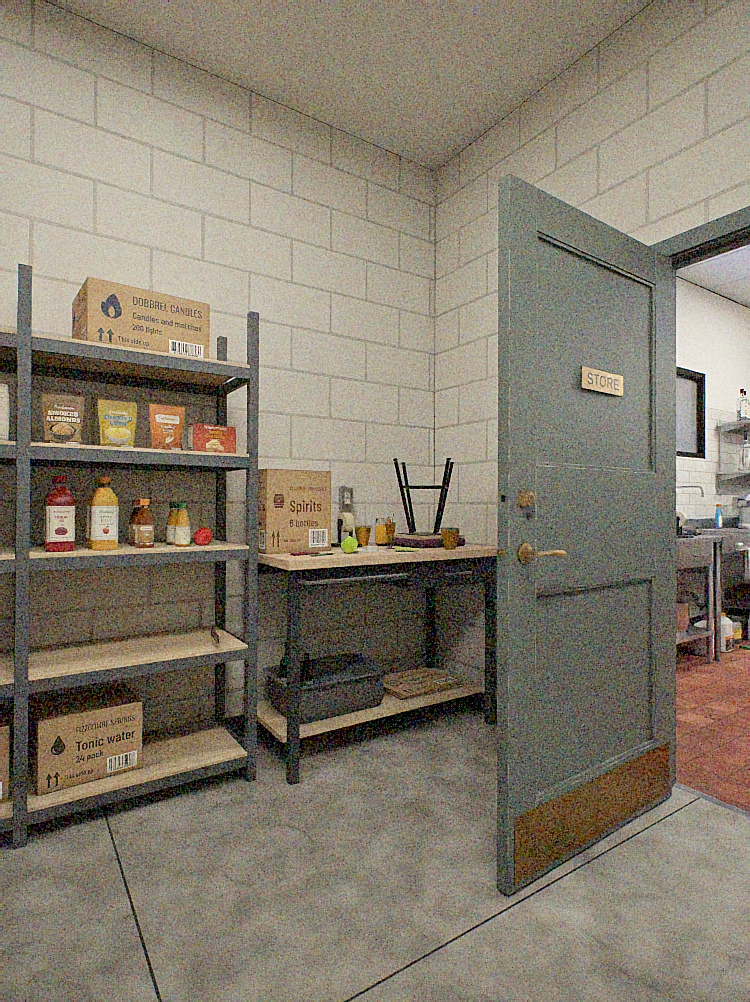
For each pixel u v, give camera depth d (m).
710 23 2.017
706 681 3.497
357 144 3.027
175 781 2.052
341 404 2.964
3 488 2.126
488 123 2.911
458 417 3.145
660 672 2.057
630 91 2.278
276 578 2.751
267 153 2.735
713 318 5.222
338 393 2.954
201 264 2.552
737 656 4.073
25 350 1.795
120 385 2.358
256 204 2.702
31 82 2.183
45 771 1.883
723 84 1.977
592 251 1.813
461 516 3.116
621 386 1.905
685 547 3.648
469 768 2.331
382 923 1.469
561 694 1.730
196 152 2.540
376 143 3.076
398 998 1.246
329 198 2.927
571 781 1.742
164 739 2.325
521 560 1.588
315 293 2.879
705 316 5.138
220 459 2.152
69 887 1.601
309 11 2.252
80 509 2.273
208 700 2.562
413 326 3.236
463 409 3.108
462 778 2.246
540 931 1.444
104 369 2.253
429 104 2.774
